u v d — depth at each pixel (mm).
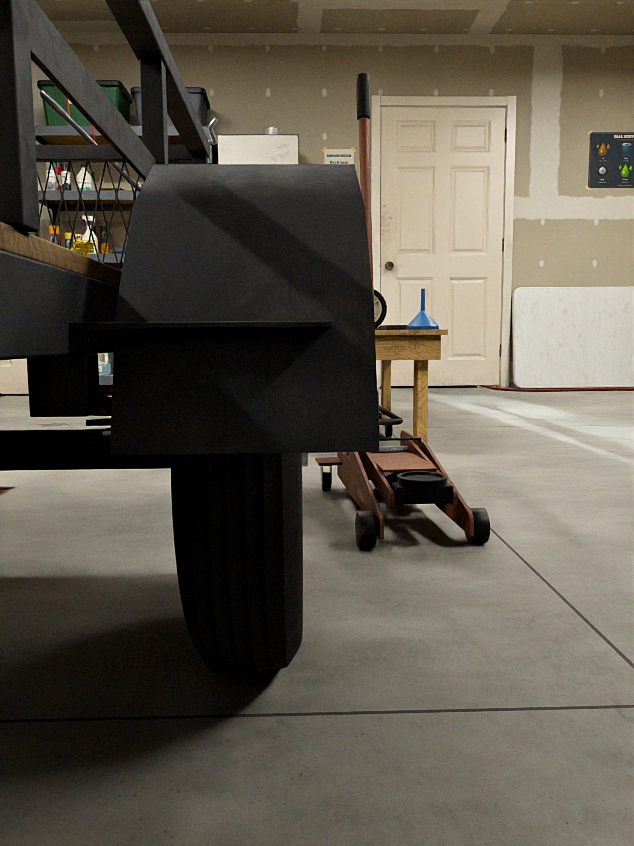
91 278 588
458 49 5004
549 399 4310
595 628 941
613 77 5059
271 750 668
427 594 1068
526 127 5082
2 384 4903
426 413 2557
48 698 767
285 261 578
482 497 1707
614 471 2019
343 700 758
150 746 676
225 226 599
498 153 5098
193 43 4945
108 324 526
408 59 5002
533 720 716
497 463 2161
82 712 738
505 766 640
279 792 606
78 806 590
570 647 883
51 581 1138
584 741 678
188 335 545
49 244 502
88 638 921
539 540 1345
